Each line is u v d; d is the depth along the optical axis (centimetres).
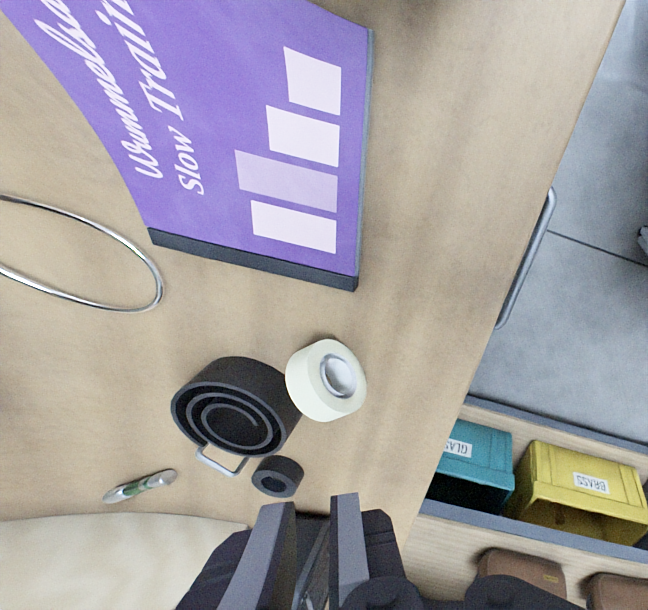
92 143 22.7
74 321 29.1
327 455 36.4
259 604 6.2
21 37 20.9
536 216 23.6
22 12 19.7
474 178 22.4
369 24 18.8
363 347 29.4
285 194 22.4
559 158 21.7
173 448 36.8
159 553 40.1
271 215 23.1
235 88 19.7
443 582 107.1
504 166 22.0
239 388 27.9
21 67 21.5
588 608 94.5
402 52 19.3
